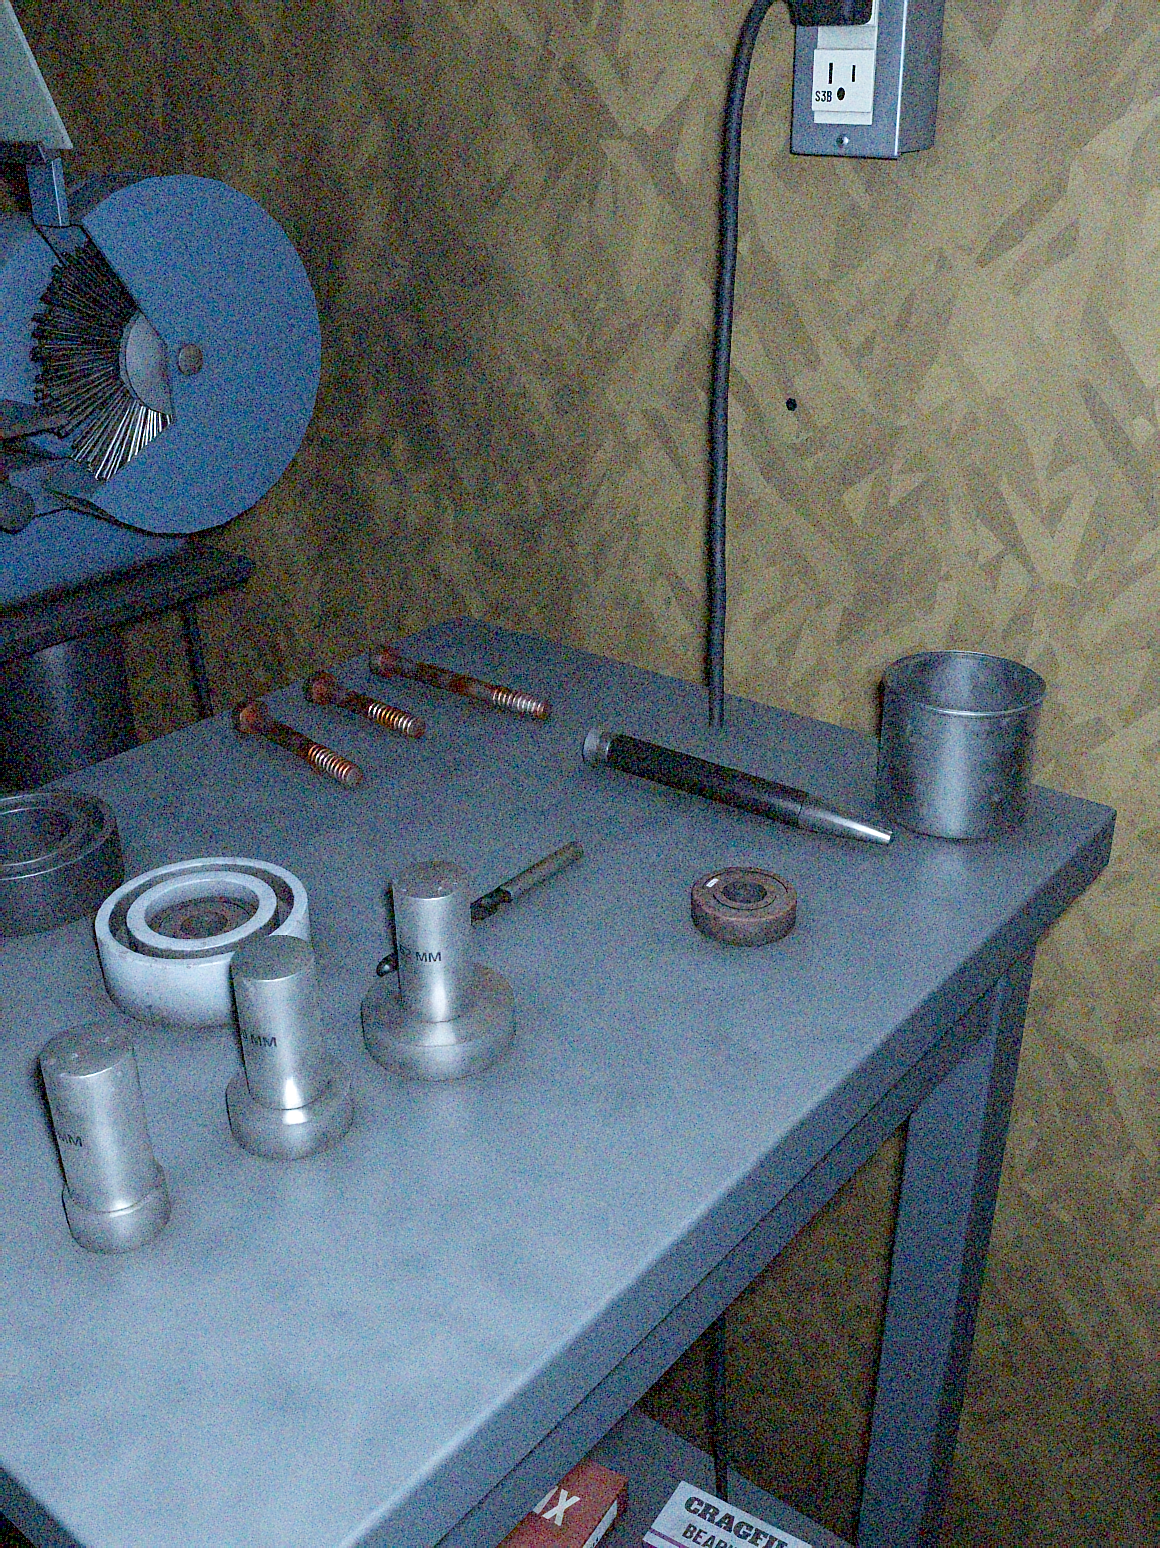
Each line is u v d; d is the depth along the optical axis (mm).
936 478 816
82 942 562
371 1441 358
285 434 831
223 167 1096
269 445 825
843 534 867
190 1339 387
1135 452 740
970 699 663
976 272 760
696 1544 868
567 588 1024
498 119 920
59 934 567
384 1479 348
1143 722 788
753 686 950
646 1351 482
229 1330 390
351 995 529
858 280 804
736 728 729
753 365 865
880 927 565
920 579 845
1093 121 695
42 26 1175
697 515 930
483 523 1053
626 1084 482
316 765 687
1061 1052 896
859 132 725
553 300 943
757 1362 1189
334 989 532
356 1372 378
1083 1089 895
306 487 1165
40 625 836
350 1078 465
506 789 673
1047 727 826
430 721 740
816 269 817
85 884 574
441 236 984
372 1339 387
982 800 616
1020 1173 949
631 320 910
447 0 912
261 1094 450
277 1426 362
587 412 957
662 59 831
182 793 673
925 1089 623
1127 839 818
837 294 815
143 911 532
